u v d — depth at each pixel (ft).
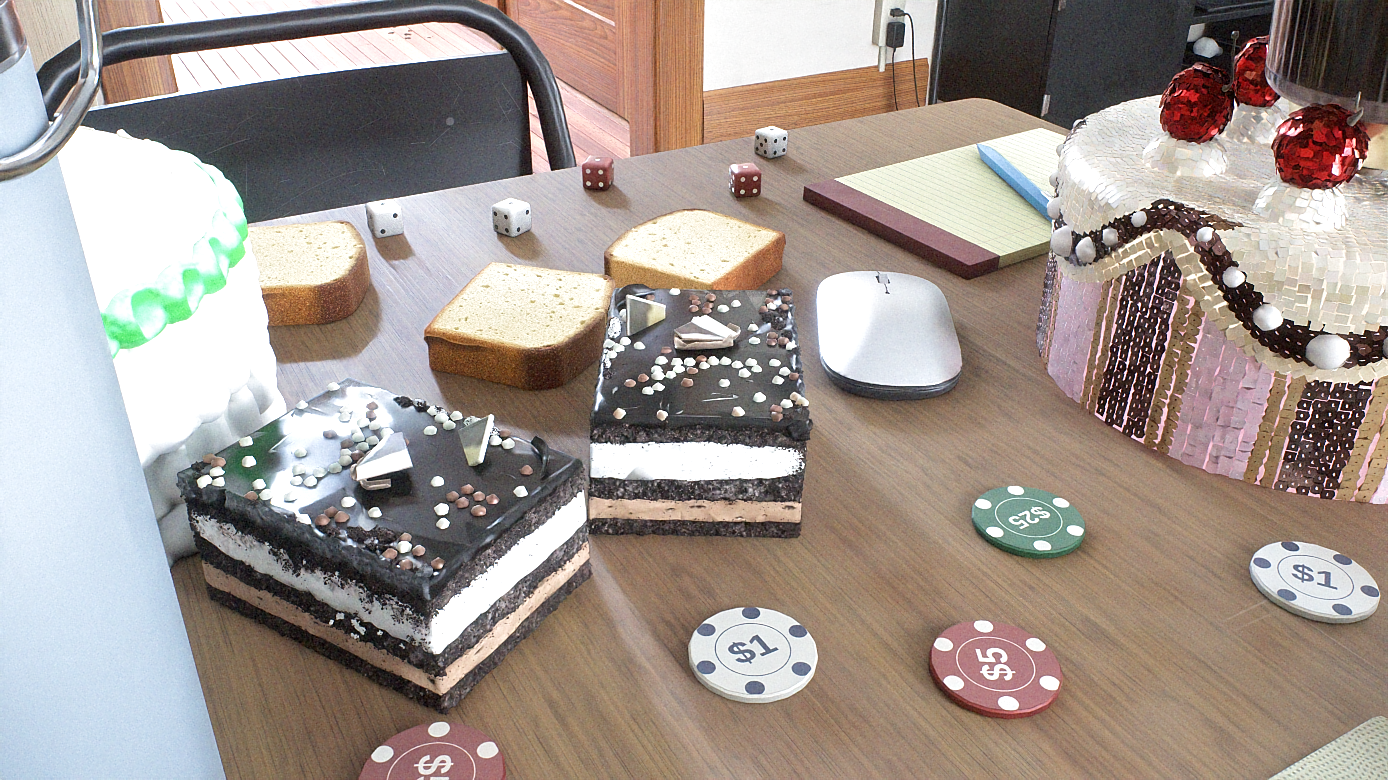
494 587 1.116
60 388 0.648
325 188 3.064
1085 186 1.511
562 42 11.138
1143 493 1.426
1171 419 1.468
